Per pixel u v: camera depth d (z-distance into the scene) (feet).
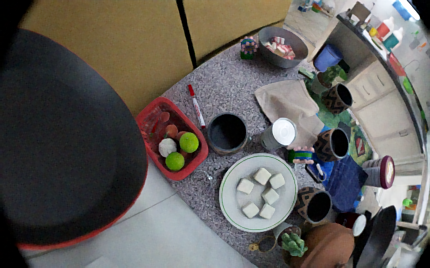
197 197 1.023
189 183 1.047
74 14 0.214
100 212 0.205
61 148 0.223
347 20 1.844
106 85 0.516
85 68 0.405
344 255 0.463
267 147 1.035
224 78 1.246
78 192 0.212
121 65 0.750
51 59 0.209
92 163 0.322
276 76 1.255
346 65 4.025
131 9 0.465
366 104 3.125
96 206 0.236
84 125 0.375
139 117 0.993
